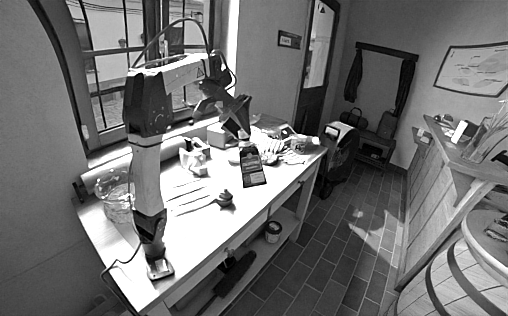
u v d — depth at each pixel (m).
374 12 2.198
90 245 0.825
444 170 1.269
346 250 1.634
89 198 0.704
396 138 2.736
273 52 1.427
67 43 0.555
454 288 0.616
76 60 0.596
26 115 0.490
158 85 0.366
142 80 0.390
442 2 1.797
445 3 1.789
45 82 0.497
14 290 0.617
